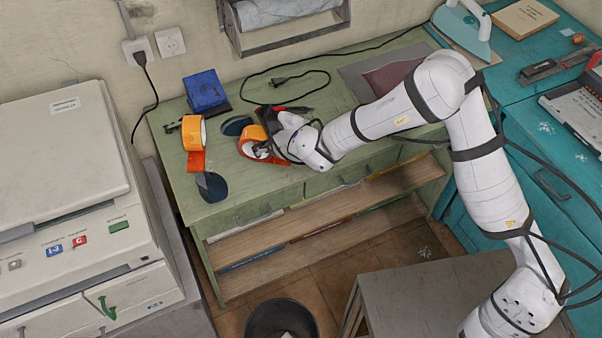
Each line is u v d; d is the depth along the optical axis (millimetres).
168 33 1218
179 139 1327
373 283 1097
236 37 1204
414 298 1078
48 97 1123
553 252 1470
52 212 939
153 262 1075
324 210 1683
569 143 1351
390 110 713
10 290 874
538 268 785
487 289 1096
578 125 1354
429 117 674
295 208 1676
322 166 911
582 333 1479
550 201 1398
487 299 858
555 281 766
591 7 1644
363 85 1467
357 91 1450
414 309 1062
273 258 1881
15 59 1113
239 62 1435
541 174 1395
